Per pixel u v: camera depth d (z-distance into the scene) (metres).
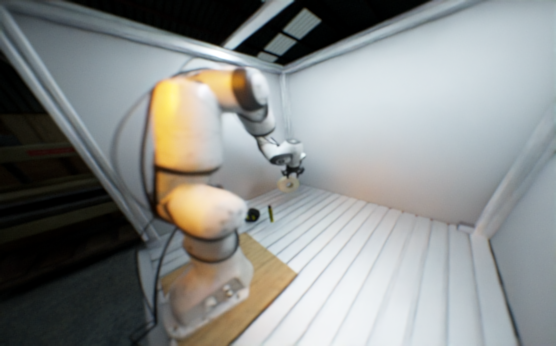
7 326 0.997
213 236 0.244
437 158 0.575
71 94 0.420
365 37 0.549
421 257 0.484
